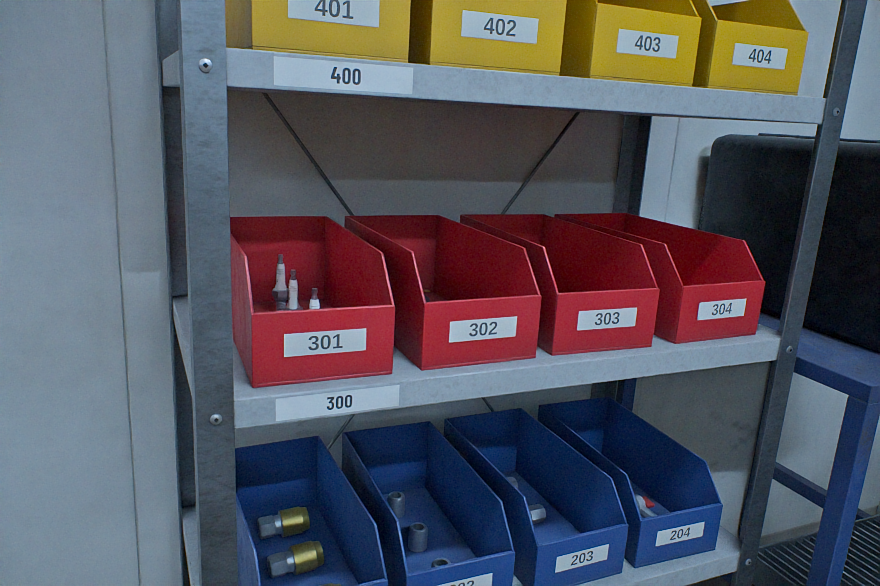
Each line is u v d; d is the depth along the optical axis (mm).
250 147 1009
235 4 683
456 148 1139
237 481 1038
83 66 900
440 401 769
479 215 1090
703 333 934
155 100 944
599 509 1029
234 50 594
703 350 914
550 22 726
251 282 972
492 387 793
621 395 1378
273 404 691
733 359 941
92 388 1007
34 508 1017
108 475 1048
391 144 1093
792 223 1153
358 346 734
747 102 836
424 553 1005
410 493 1159
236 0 676
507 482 978
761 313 1231
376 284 785
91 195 942
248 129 1001
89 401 1010
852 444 938
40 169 910
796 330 972
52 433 1000
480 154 1159
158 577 1122
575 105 742
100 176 940
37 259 936
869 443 939
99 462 1038
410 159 1112
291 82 619
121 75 920
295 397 698
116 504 1064
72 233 945
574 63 785
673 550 1026
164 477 1084
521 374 804
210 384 656
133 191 961
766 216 1199
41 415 988
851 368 972
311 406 707
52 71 888
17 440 984
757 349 955
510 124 1167
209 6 574
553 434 1129
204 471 676
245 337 730
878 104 1510
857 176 1047
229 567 713
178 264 998
